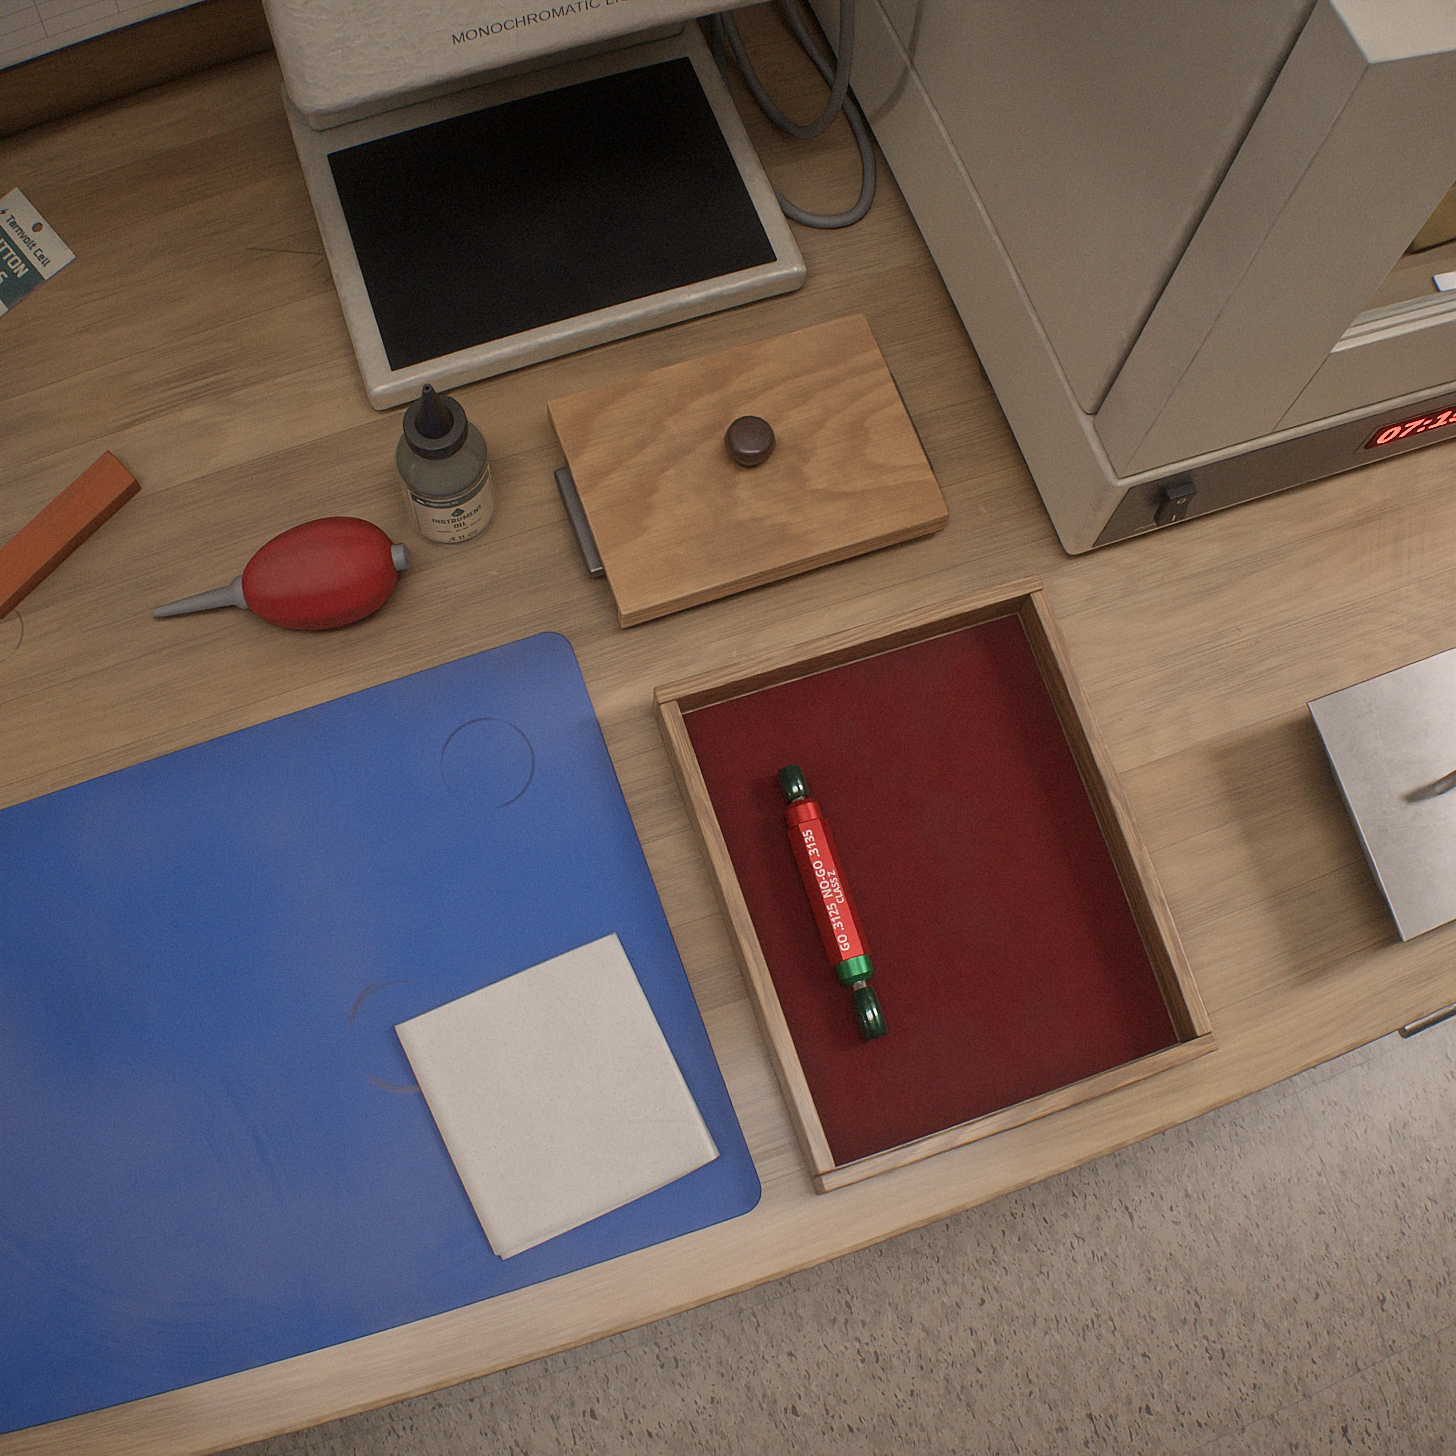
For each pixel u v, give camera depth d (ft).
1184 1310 5.490
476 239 3.007
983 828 2.839
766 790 2.838
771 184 3.165
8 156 3.141
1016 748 2.880
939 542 3.003
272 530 2.946
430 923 2.764
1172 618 2.988
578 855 2.808
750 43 3.285
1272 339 2.294
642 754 2.871
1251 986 2.813
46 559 2.865
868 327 2.982
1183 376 2.321
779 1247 2.660
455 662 2.887
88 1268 2.573
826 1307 5.446
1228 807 2.898
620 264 3.006
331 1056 2.696
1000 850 2.830
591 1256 2.631
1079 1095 2.639
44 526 2.882
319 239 3.111
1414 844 2.733
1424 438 2.988
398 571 2.937
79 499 2.899
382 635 2.904
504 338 2.961
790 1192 2.685
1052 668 2.865
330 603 2.779
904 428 2.930
